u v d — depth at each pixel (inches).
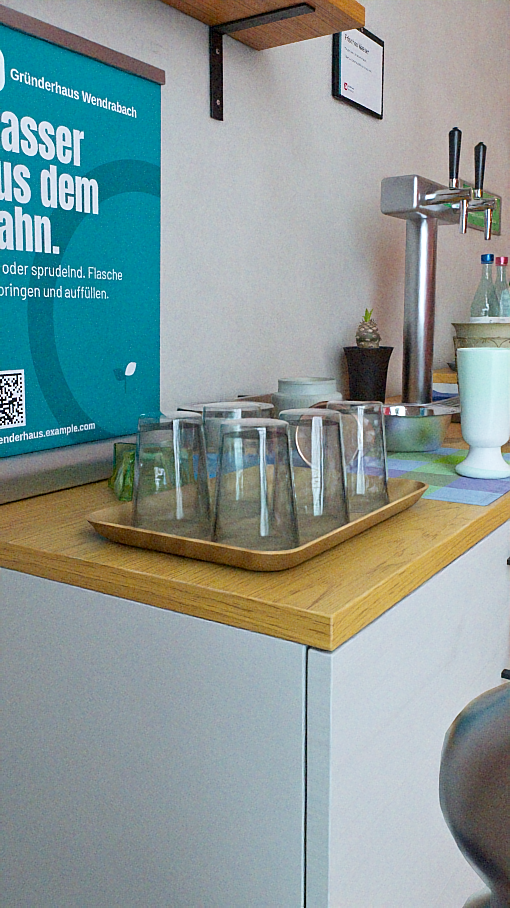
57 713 26.10
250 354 54.28
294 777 20.96
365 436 37.99
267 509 29.75
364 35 63.29
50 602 25.49
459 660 28.73
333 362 64.64
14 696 27.27
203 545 23.17
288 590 21.41
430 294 62.30
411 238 61.84
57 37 31.47
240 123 50.94
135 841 24.85
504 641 33.91
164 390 46.90
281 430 43.67
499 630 33.05
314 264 60.60
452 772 7.26
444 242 83.33
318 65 58.50
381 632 22.32
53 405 33.97
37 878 28.04
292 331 58.72
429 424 42.30
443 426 42.97
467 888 32.40
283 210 56.20
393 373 75.11
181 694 22.83
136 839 24.81
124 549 25.32
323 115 59.76
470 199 57.04
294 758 20.87
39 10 36.86
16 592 26.39
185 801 23.36
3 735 27.95
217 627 21.70
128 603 23.51
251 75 51.50
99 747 25.17
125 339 37.22
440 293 83.66
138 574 23.10
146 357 38.63
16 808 28.14
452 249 85.52
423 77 74.91
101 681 24.67
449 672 27.86
